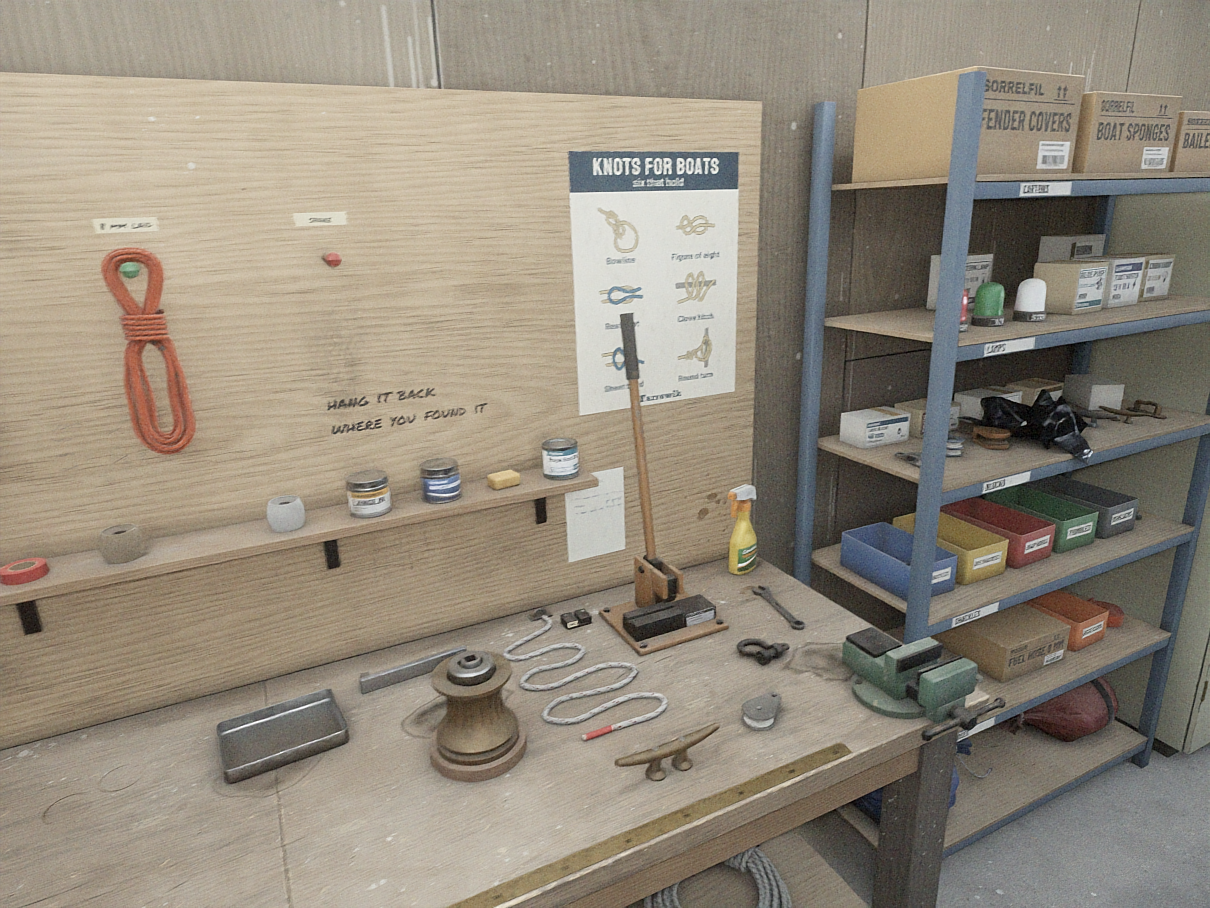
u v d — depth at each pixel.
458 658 1.266
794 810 1.307
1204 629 2.317
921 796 1.454
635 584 1.724
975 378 2.285
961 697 1.297
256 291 1.340
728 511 1.957
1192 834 2.198
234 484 1.405
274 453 1.423
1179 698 2.416
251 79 1.274
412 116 1.380
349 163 1.354
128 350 1.229
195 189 1.260
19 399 1.226
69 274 1.214
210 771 1.274
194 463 1.366
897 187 1.752
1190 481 2.285
